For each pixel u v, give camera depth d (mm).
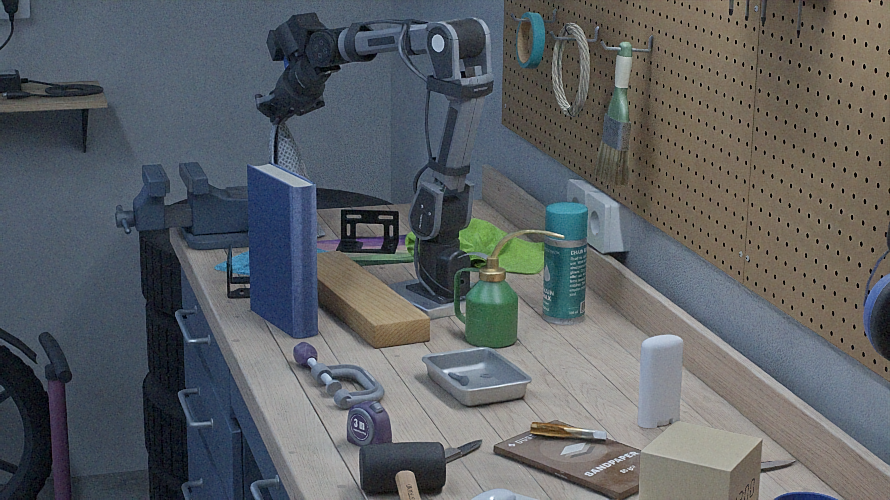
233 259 2847
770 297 2161
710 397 2276
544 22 2862
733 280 2319
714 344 2285
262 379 2325
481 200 3277
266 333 2510
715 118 2283
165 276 3573
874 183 1892
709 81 2293
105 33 3886
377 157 4156
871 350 1924
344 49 2666
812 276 2048
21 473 3733
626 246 2678
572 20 2792
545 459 2040
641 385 2159
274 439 2132
